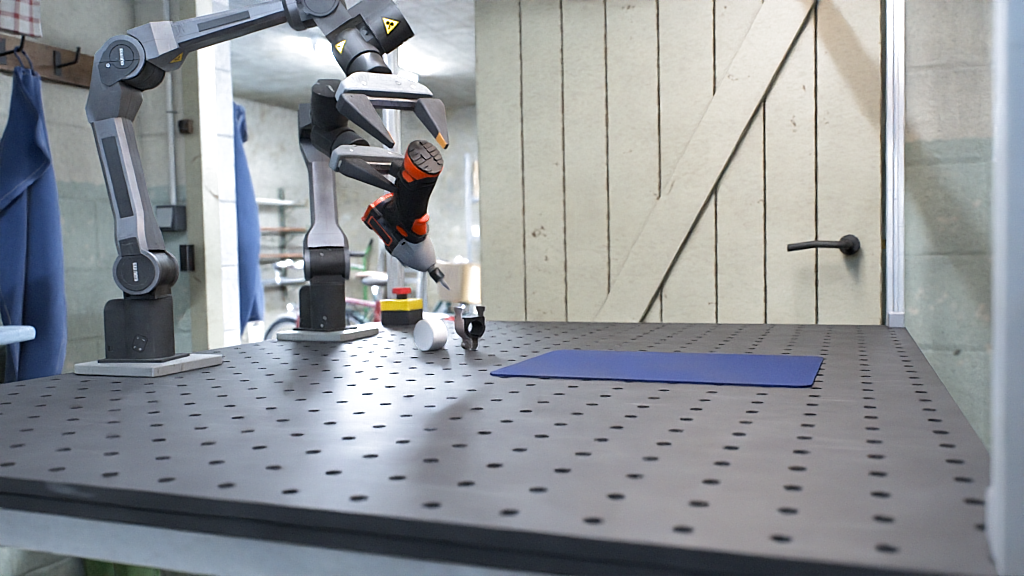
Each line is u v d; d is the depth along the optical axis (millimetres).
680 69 1972
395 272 2000
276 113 7450
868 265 1822
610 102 2048
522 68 2142
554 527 492
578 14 2071
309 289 1628
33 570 2341
